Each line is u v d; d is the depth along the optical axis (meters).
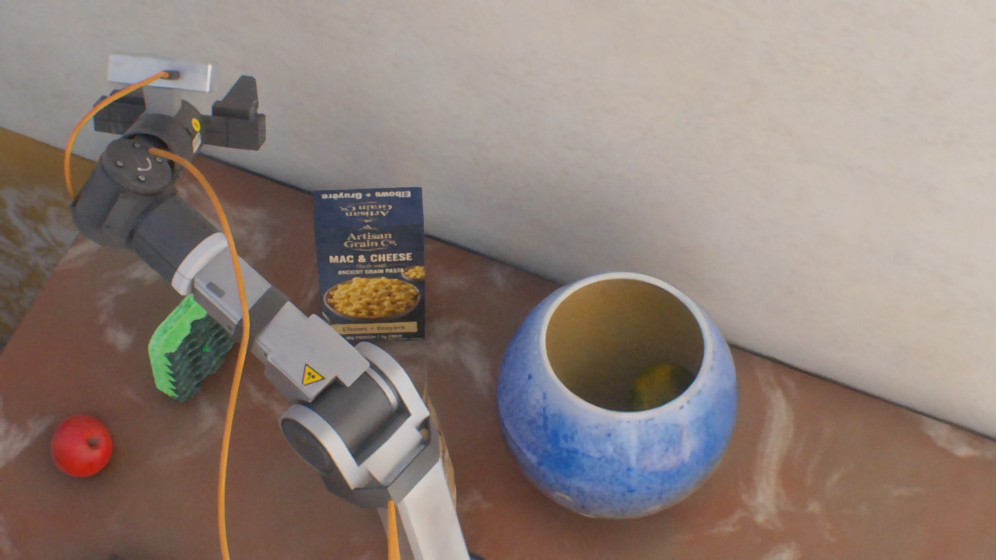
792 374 2.103
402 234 1.957
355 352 1.599
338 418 1.583
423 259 1.994
